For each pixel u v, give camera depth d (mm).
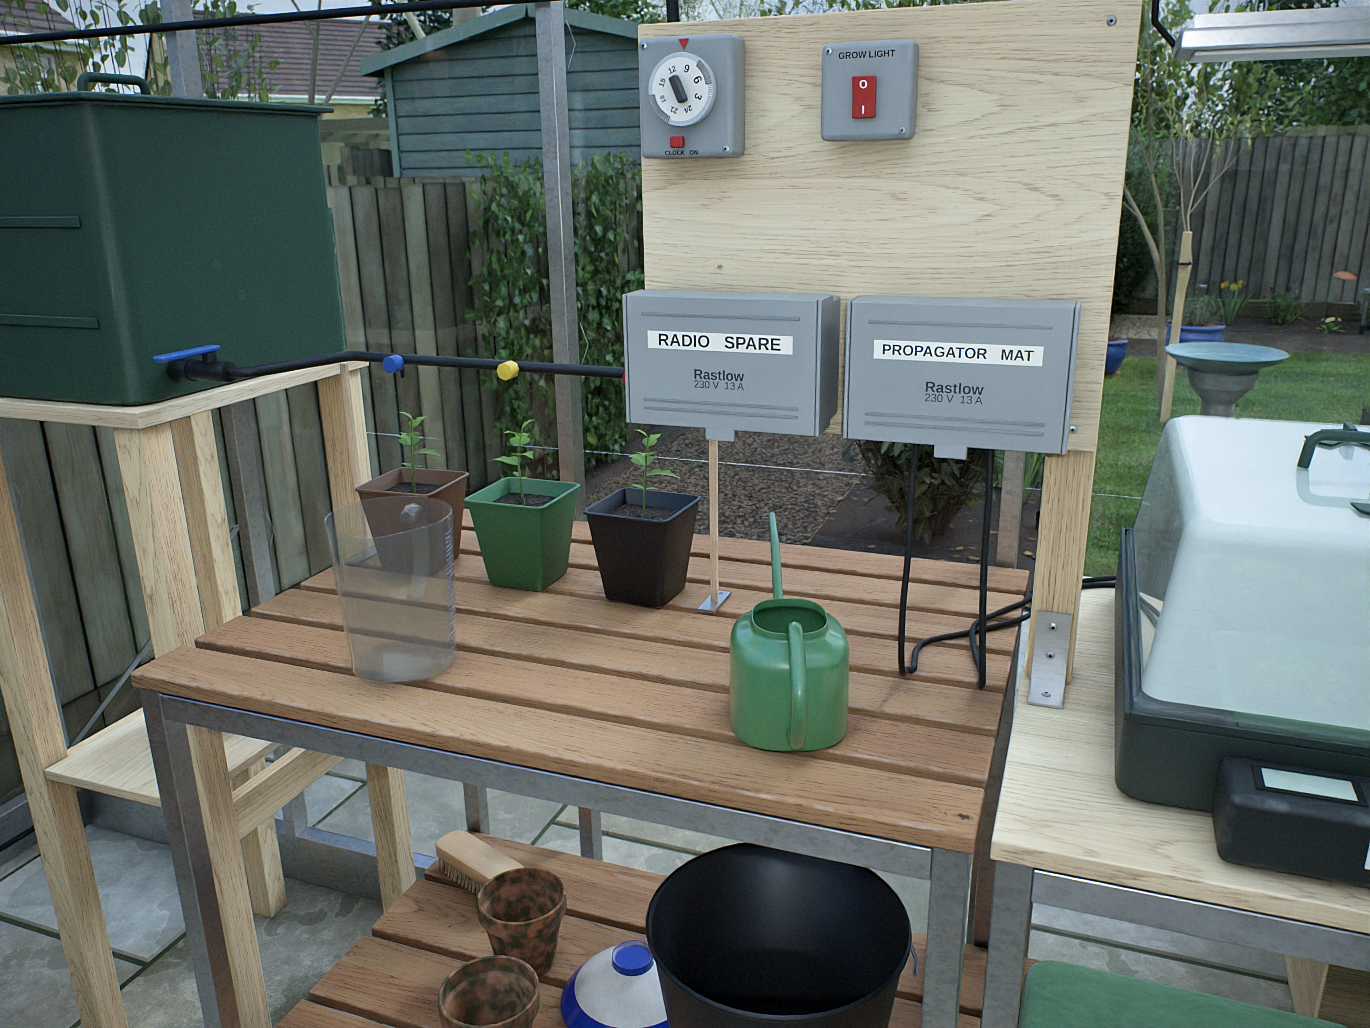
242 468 1794
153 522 1250
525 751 954
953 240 958
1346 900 741
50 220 1173
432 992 1429
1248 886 758
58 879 1532
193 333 1279
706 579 1340
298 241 1431
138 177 1185
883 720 993
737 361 964
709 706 1024
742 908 1314
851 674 1083
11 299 1234
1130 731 842
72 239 1174
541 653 1141
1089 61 878
